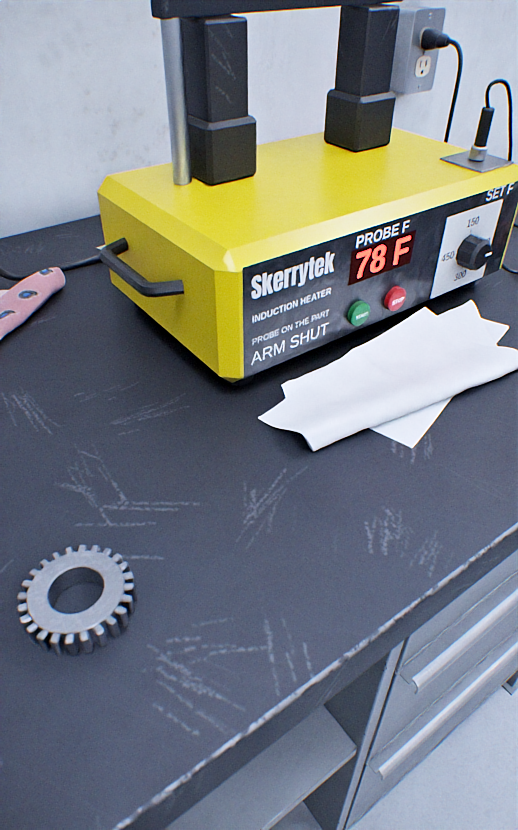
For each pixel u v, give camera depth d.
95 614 0.315
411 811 1.032
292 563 0.360
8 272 0.626
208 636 0.323
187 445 0.441
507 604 0.619
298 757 0.637
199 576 0.353
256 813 0.596
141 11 0.695
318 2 0.491
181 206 0.470
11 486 0.408
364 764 0.706
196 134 0.488
